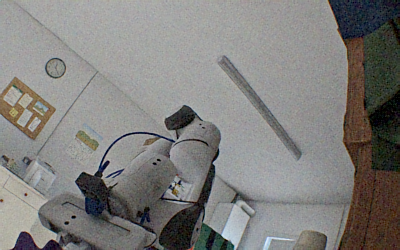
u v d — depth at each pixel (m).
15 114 2.937
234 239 4.075
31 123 3.028
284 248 2.928
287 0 1.607
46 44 3.204
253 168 3.736
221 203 4.350
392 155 0.374
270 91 2.429
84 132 3.376
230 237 4.029
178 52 2.606
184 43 2.469
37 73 3.123
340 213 3.230
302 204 3.849
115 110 3.631
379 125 0.413
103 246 0.410
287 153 3.063
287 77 2.185
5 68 2.915
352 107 0.817
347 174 2.749
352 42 0.969
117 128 3.622
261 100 2.582
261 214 4.355
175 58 2.698
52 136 3.163
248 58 2.247
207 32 2.231
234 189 4.614
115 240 0.421
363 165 0.686
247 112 2.846
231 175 4.233
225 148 3.663
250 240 4.183
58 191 3.133
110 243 0.415
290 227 3.767
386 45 0.327
